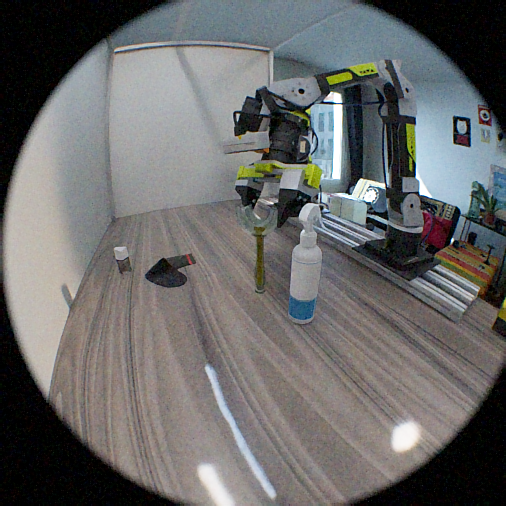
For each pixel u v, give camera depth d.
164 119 0.923
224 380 0.274
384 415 0.207
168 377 0.268
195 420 0.213
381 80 0.383
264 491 0.135
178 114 0.943
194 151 1.054
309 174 0.336
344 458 0.165
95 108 0.600
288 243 0.694
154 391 0.242
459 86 1.709
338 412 0.224
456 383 0.216
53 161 0.323
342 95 3.065
